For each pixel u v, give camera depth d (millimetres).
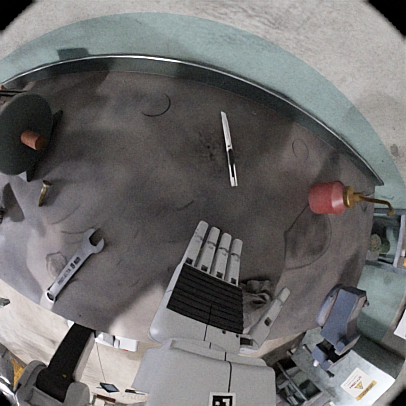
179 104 271
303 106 273
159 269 278
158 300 280
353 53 80
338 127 280
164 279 280
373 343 622
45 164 224
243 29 134
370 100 143
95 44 157
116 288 264
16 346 727
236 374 51
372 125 198
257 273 315
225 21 124
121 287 266
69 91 220
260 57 185
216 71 232
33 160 185
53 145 225
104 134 248
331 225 356
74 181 241
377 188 457
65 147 232
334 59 117
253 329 135
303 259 340
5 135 95
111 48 180
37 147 145
